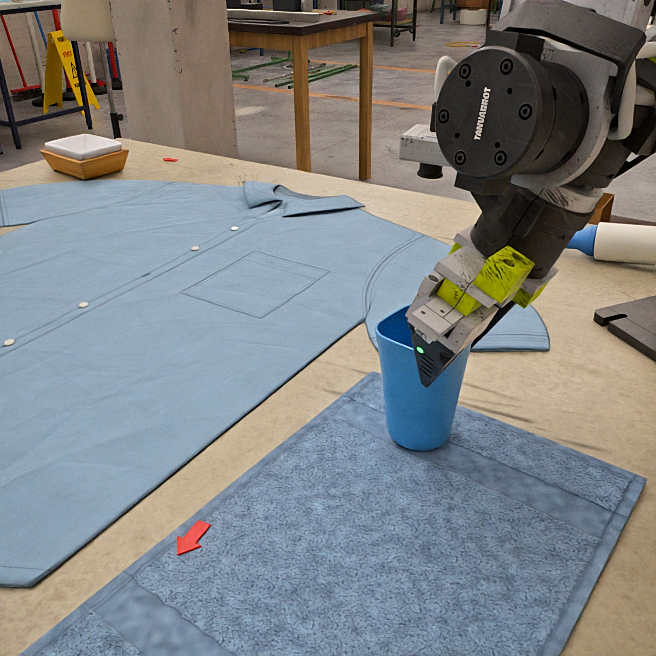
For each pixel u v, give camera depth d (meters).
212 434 0.559
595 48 0.312
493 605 0.411
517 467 0.516
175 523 0.478
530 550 0.448
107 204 1.040
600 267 0.831
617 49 0.309
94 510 0.487
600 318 0.705
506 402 0.595
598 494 0.490
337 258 0.855
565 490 0.494
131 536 0.468
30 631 0.405
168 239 0.917
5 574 0.437
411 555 0.445
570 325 0.710
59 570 0.444
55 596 0.427
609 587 0.427
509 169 0.325
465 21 10.198
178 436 0.557
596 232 0.825
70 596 0.426
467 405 0.592
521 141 0.317
